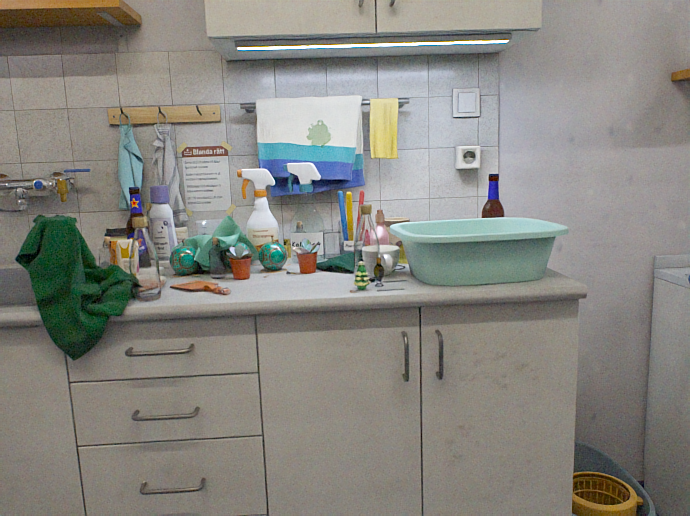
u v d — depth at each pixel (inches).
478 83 67.89
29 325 47.38
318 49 61.28
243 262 55.02
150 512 50.80
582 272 72.88
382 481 51.44
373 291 48.83
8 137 66.21
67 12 58.80
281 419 49.93
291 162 65.47
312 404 49.84
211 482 50.61
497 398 50.64
